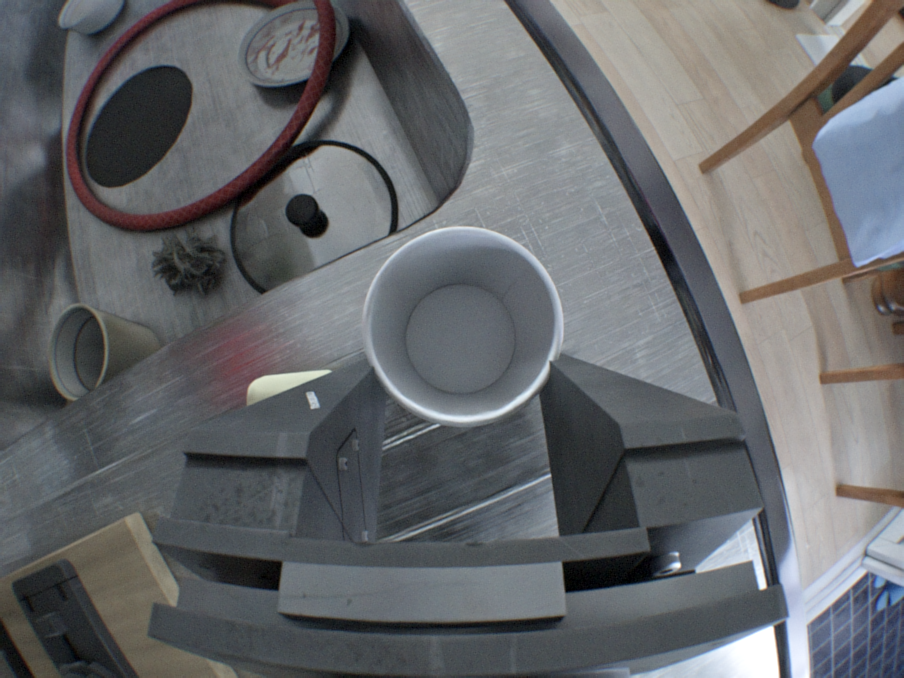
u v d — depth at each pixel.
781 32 1.110
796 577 0.191
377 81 0.405
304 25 0.410
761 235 1.063
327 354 0.207
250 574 0.070
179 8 0.423
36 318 0.324
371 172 0.403
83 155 0.415
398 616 0.057
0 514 0.202
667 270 0.207
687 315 0.205
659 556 0.080
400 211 0.404
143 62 0.421
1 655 0.170
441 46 0.216
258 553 0.064
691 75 1.093
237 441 0.079
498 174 0.211
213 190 0.408
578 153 0.212
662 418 0.080
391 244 0.210
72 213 0.404
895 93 0.358
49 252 0.364
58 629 0.167
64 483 0.204
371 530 0.128
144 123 0.419
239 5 0.423
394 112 0.402
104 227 0.408
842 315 1.048
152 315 0.401
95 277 0.404
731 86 1.092
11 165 0.312
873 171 0.474
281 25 0.408
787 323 1.048
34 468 0.204
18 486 0.204
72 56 0.423
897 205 0.437
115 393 0.207
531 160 0.212
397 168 0.405
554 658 0.052
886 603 0.966
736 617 0.052
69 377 0.322
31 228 0.339
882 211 0.477
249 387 0.191
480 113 0.213
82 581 0.185
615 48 1.099
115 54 0.416
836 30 1.114
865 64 1.105
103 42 0.426
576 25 1.104
